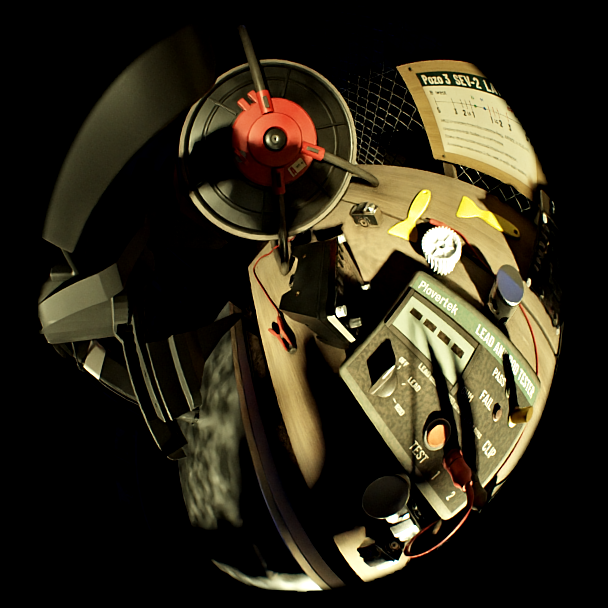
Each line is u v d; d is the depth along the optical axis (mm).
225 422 227
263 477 146
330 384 198
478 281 121
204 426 257
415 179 262
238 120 173
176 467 1208
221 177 231
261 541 65
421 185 244
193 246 121
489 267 112
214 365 340
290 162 235
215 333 91
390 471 89
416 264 195
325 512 97
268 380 1098
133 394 160
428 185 232
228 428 216
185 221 95
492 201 118
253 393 278
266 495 122
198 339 76
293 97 185
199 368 62
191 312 3820
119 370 145
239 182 247
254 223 294
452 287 146
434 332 102
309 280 165
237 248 3405
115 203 57
